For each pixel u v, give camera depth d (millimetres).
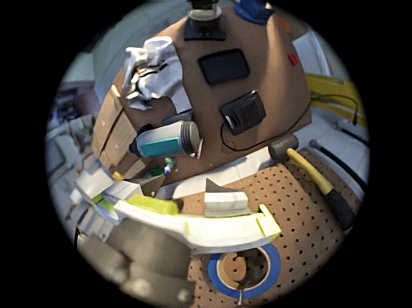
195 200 282
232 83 236
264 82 220
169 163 374
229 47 165
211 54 172
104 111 243
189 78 231
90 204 307
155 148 133
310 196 103
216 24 94
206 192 81
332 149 122
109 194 50
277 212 132
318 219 58
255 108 230
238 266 77
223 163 397
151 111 286
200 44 163
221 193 76
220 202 66
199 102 274
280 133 312
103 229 325
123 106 255
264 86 227
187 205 278
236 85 238
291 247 58
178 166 409
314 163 142
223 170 380
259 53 162
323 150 125
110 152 369
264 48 145
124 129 300
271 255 52
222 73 219
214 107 281
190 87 247
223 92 254
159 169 379
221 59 192
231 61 193
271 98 246
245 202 66
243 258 89
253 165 313
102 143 337
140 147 133
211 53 170
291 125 287
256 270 56
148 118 299
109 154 378
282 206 135
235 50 162
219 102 272
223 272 63
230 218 58
